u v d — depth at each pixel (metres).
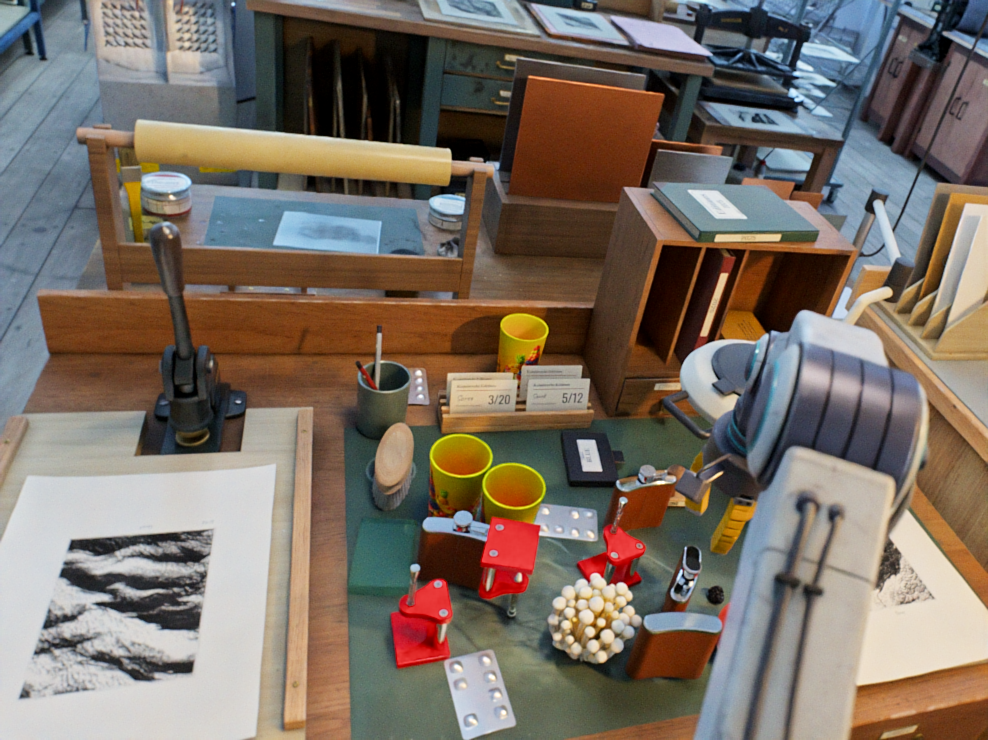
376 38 3.363
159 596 0.878
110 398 1.148
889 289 1.148
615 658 0.974
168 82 2.999
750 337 1.452
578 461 1.233
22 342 2.244
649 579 1.089
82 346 1.204
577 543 1.114
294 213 1.685
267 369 1.276
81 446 1.028
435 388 1.329
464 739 0.850
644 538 1.150
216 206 1.640
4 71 3.715
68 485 0.970
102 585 0.874
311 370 1.298
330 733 0.825
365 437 1.196
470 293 1.584
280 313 1.271
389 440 1.117
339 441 1.178
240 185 3.293
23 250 2.600
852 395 0.426
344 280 1.349
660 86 3.713
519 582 0.951
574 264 1.783
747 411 0.738
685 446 1.346
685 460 1.316
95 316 1.183
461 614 0.978
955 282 1.516
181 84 2.977
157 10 3.000
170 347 1.014
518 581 0.952
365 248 1.629
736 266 1.298
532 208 1.702
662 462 1.299
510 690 0.909
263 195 1.732
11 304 2.367
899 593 1.149
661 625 0.894
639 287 1.244
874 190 1.380
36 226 2.729
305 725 0.826
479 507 1.130
